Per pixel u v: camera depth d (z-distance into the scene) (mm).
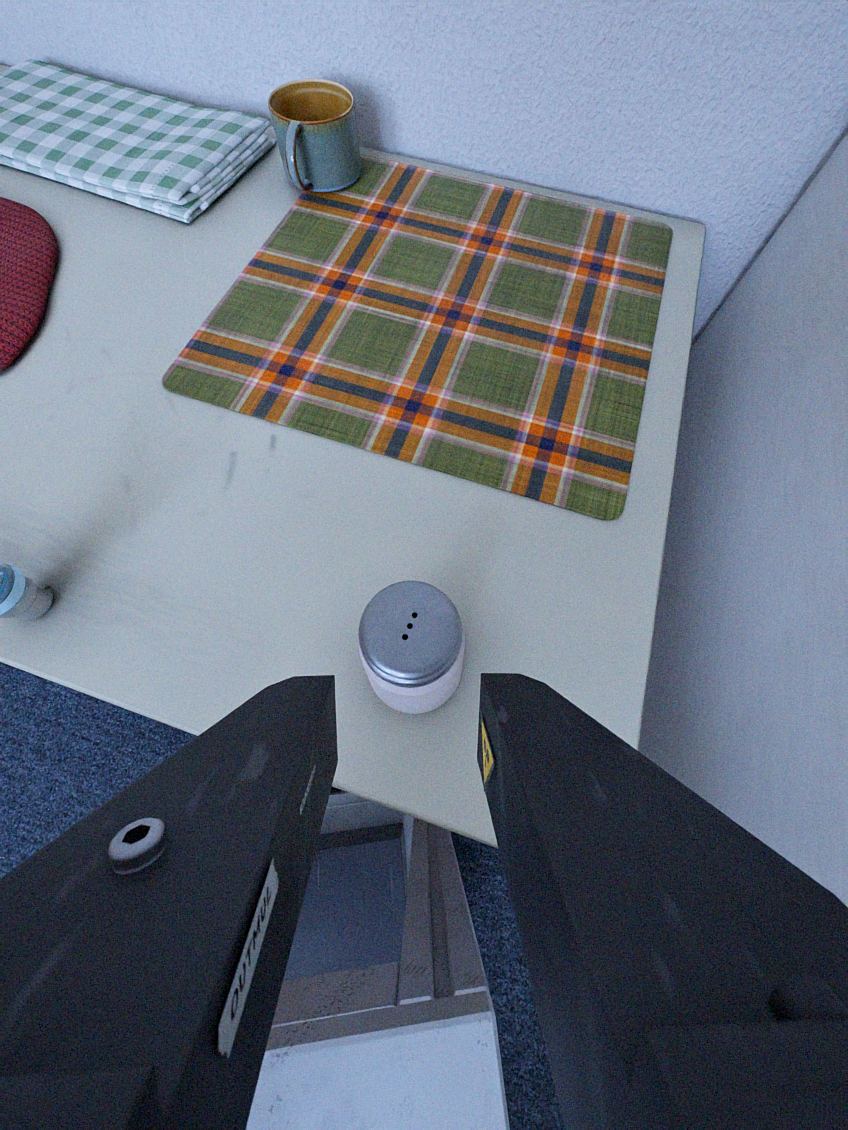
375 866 621
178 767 68
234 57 425
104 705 923
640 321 359
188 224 391
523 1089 717
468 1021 156
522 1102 711
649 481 301
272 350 334
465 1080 150
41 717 911
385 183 422
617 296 370
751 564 282
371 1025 159
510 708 87
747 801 225
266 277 365
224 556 269
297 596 261
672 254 397
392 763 228
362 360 333
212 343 335
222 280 365
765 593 261
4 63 498
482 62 373
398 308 356
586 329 353
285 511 283
